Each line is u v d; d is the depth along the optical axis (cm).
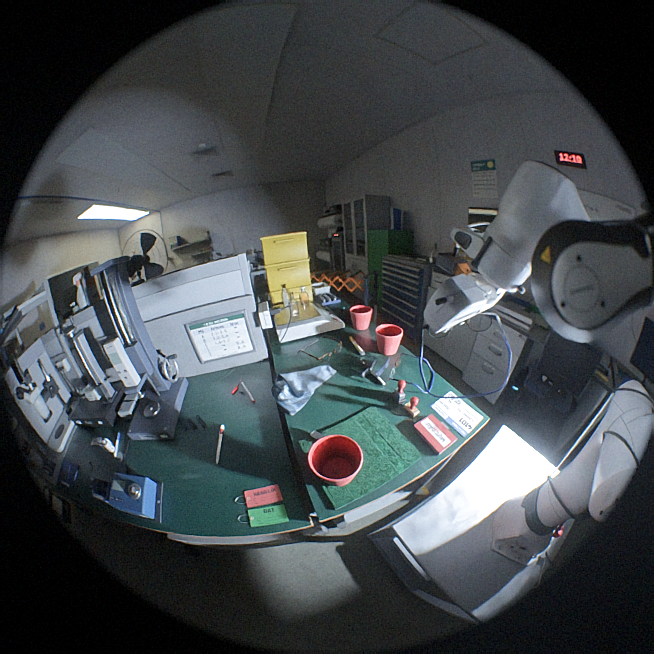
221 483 32.7
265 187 428.1
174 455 36.7
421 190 200.1
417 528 21.9
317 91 98.5
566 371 51.5
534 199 9.9
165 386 56.0
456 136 116.3
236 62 35.8
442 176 161.8
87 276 38.9
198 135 124.3
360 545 53.0
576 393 43.0
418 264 181.0
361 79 79.0
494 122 68.7
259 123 141.3
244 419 53.2
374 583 29.8
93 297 43.8
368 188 303.7
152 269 160.4
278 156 264.7
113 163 69.4
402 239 239.6
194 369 71.0
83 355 32.3
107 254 255.2
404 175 215.2
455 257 28.4
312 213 504.9
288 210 478.4
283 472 38.0
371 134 200.5
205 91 57.2
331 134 202.0
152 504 18.9
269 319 72.5
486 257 19.1
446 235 191.3
